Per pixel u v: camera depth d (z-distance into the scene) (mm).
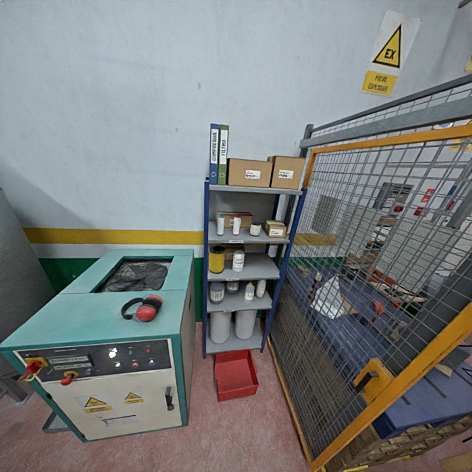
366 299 1413
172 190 1289
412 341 565
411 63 1135
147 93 1017
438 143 1415
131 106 1034
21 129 1011
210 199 1360
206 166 1246
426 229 563
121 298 864
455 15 1054
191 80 1019
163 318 774
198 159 1217
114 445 1092
